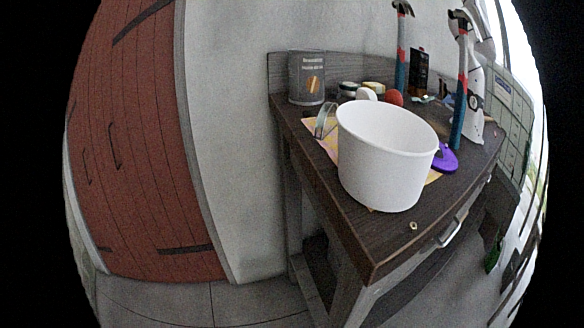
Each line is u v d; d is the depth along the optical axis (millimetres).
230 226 833
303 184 590
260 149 741
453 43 874
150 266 779
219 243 861
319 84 535
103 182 452
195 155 654
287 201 784
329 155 343
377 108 333
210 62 539
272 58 598
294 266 885
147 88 481
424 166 207
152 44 419
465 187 267
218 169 707
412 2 664
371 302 336
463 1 276
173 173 667
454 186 273
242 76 605
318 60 502
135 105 473
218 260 944
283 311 922
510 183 846
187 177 702
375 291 307
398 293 724
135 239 671
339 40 665
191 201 750
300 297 997
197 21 453
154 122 550
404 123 316
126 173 542
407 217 231
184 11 415
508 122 824
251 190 799
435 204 244
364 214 240
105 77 296
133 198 600
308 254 941
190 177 708
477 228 1167
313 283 815
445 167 302
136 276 752
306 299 753
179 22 425
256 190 807
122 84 394
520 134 601
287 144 682
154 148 587
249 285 1034
